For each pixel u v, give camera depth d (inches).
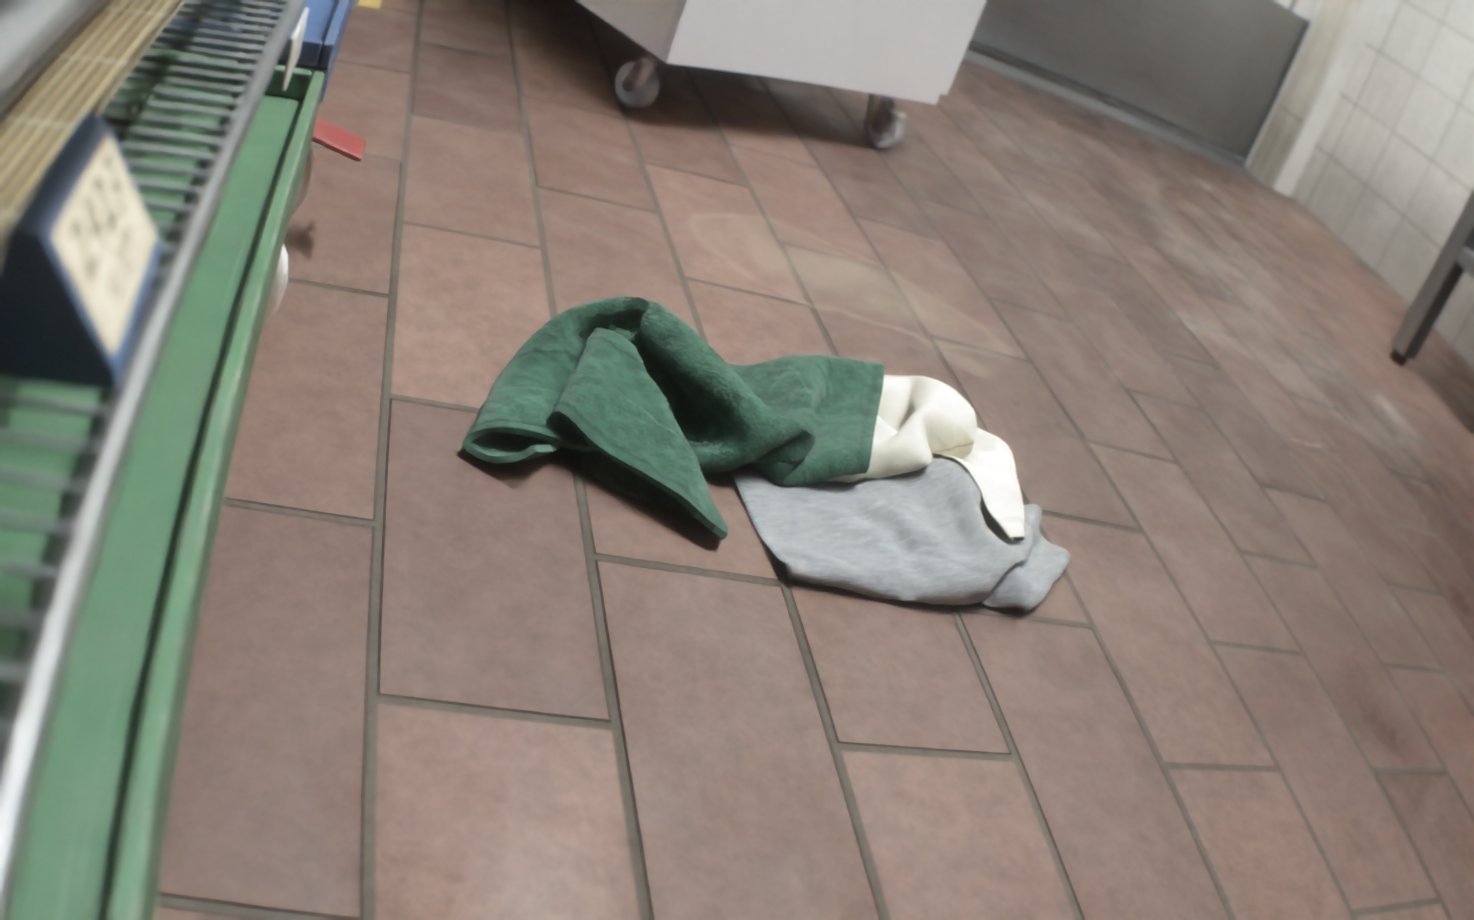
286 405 26.64
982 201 54.81
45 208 8.32
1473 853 26.09
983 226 51.65
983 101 74.21
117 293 9.37
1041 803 23.40
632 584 25.25
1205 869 23.04
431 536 24.62
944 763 23.58
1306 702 29.36
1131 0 87.56
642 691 22.88
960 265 46.44
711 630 24.82
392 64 46.38
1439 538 42.83
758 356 34.80
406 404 27.97
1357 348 61.39
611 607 24.50
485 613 23.32
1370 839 25.36
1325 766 27.26
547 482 27.16
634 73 48.47
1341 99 88.22
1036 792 23.62
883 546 27.94
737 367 32.81
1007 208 55.36
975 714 25.05
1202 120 95.38
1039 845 22.41
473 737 20.81
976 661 26.52
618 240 38.36
